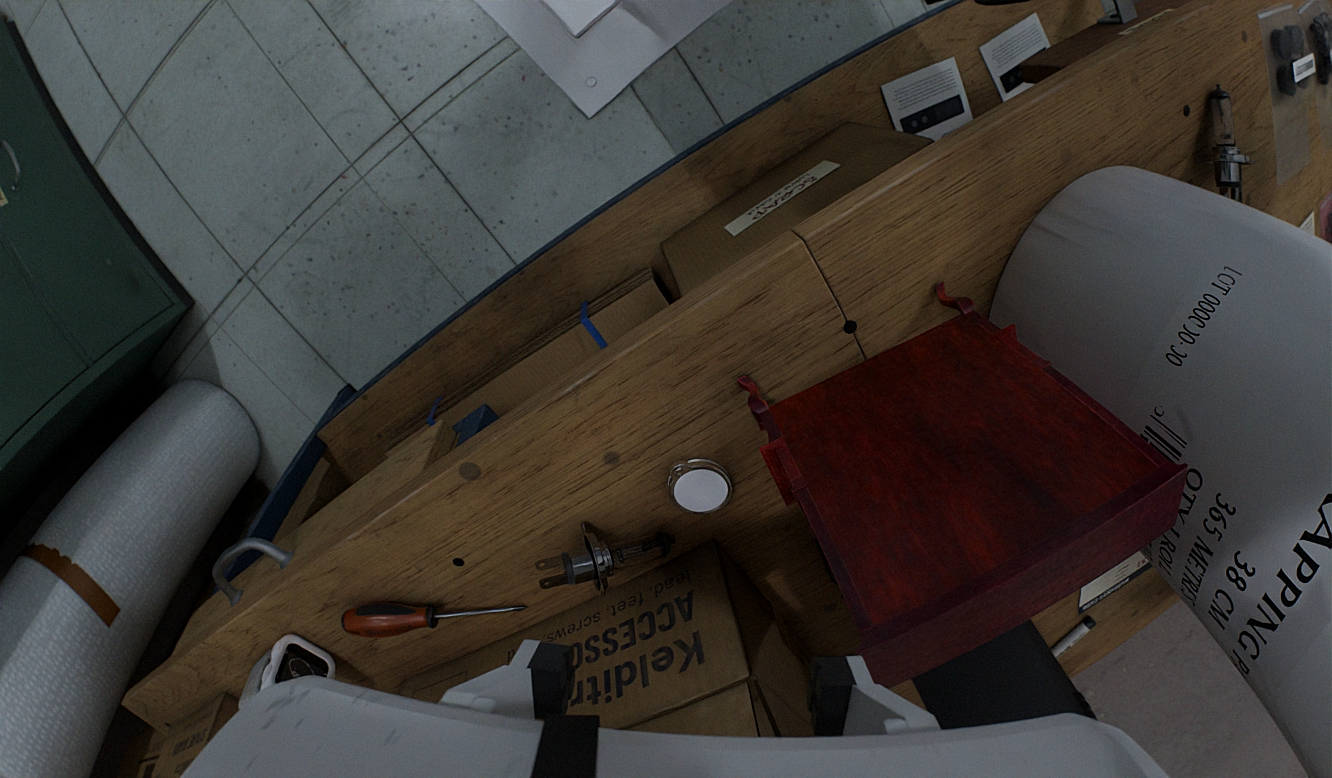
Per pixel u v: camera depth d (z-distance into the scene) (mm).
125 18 691
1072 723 98
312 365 1164
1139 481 159
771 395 334
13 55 556
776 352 320
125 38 715
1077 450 184
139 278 884
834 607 445
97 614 601
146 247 941
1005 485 189
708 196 906
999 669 384
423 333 1170
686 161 873
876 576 187
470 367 999
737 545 391
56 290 663
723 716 273
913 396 250
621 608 375
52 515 646
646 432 335
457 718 105
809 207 684
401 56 892
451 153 999
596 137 1026
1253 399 154
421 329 1165
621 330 924
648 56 951
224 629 384
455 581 377
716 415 335
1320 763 90
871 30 973
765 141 871
